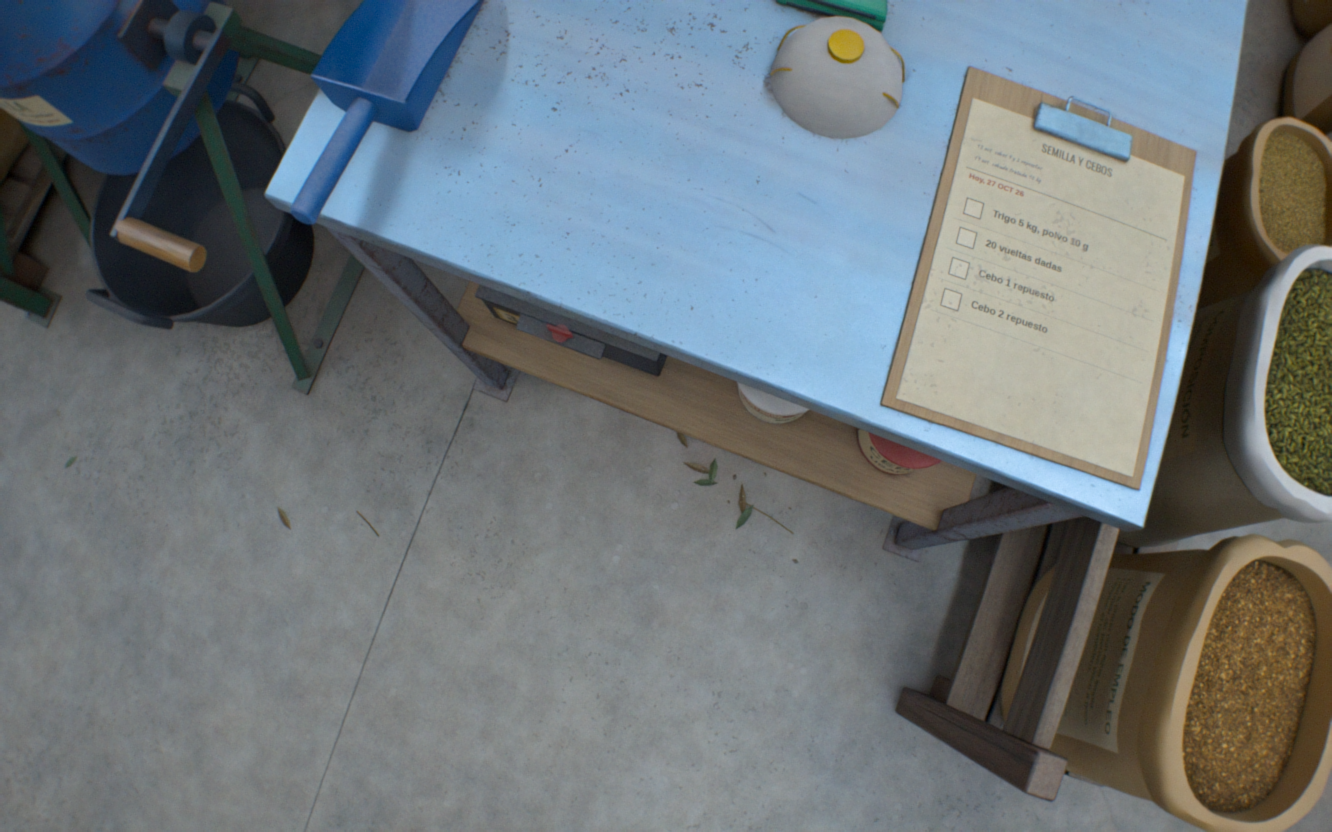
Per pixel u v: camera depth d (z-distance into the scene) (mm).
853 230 732
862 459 1218
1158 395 701
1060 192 734
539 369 1242
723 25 770
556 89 757
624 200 736
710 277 723
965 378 702
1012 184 735
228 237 1574
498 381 1479
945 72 762
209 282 1556
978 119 747
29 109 909
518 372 1524
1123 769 905
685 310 718
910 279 723
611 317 716
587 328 1149
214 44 914
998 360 705
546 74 760
